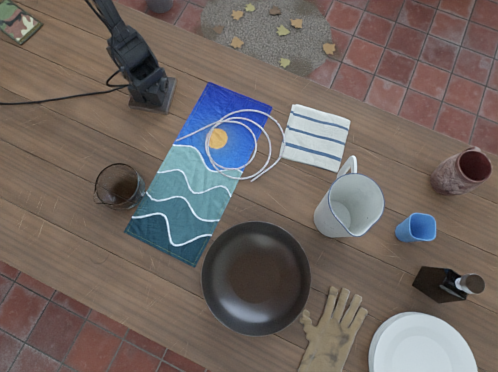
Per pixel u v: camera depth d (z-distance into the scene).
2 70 1.032
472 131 1.812
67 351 1.505
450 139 0.978
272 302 0.842
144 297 0.854
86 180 0.945
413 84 1.888
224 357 0.817
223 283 0.849
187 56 1.050
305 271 0.807
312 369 0.806
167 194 0.927
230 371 0.809
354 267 0.877
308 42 1.959
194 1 2.035
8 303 1.559
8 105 1.000
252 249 0.880
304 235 0.899
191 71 1.035
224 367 0.811
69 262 0.877
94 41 1.063
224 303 0.825
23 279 1.588
